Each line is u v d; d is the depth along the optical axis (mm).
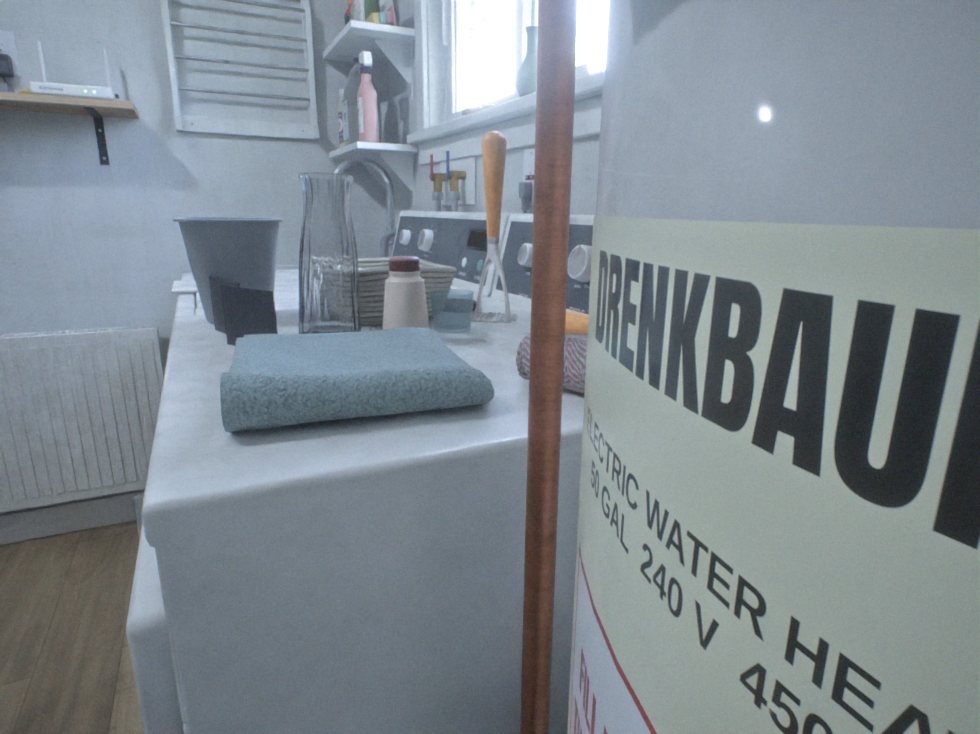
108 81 1742
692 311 119
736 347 107
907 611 81
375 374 472
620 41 161
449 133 1553
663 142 130
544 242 300
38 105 1623
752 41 99
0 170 1735
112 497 2062
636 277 145
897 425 80
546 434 326
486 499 445
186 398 532
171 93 1858
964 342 71
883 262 79
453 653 466
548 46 277
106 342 1870
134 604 452
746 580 108
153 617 440
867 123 81
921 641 79
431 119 1753
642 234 141
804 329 92
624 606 160
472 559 452
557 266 303
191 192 1961
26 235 1797
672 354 128
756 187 100
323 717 427
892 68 77
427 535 429
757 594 106
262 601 385
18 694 1358
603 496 177
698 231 116
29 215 1789
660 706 141
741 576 110
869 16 79
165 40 1796
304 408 443
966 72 69
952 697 77
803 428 94
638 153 144
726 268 108
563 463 470
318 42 2022
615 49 167
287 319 912
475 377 495
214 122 1927
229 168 1993
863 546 86
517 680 504
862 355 83
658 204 134
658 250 132
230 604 376
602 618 181
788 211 94
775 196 97
